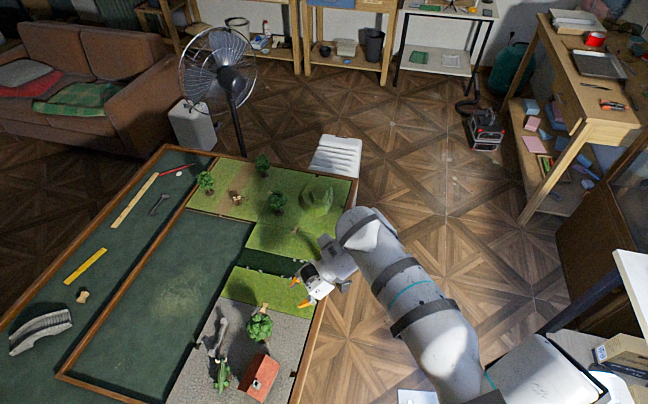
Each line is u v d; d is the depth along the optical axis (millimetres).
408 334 529
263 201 1303
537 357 425
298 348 929
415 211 2274
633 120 1535
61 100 2403
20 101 2413
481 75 3567
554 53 2042
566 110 1786
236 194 1328
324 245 875
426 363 494
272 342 940
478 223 2203
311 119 3012
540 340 439
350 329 1730
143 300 1046
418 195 2375
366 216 696
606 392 394
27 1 4121
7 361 924
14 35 3768
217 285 1081
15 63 2483
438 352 484
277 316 991
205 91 1572
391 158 2648
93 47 2453
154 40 2458
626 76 1771
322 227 1217
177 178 1419
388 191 2401
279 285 1058
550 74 3069
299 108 3134
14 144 2767
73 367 914
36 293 1061
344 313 1787
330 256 846
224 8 3853
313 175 1403
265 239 1180
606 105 1621
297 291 1045
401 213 2262
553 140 2518
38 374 902
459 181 2471
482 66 3576
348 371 1594
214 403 839
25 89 2403
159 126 2499
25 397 865
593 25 2199
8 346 952
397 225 2192
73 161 2622
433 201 2336
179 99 2661
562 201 2097
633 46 2008
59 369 911
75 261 1142
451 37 3460
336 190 1344
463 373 470
